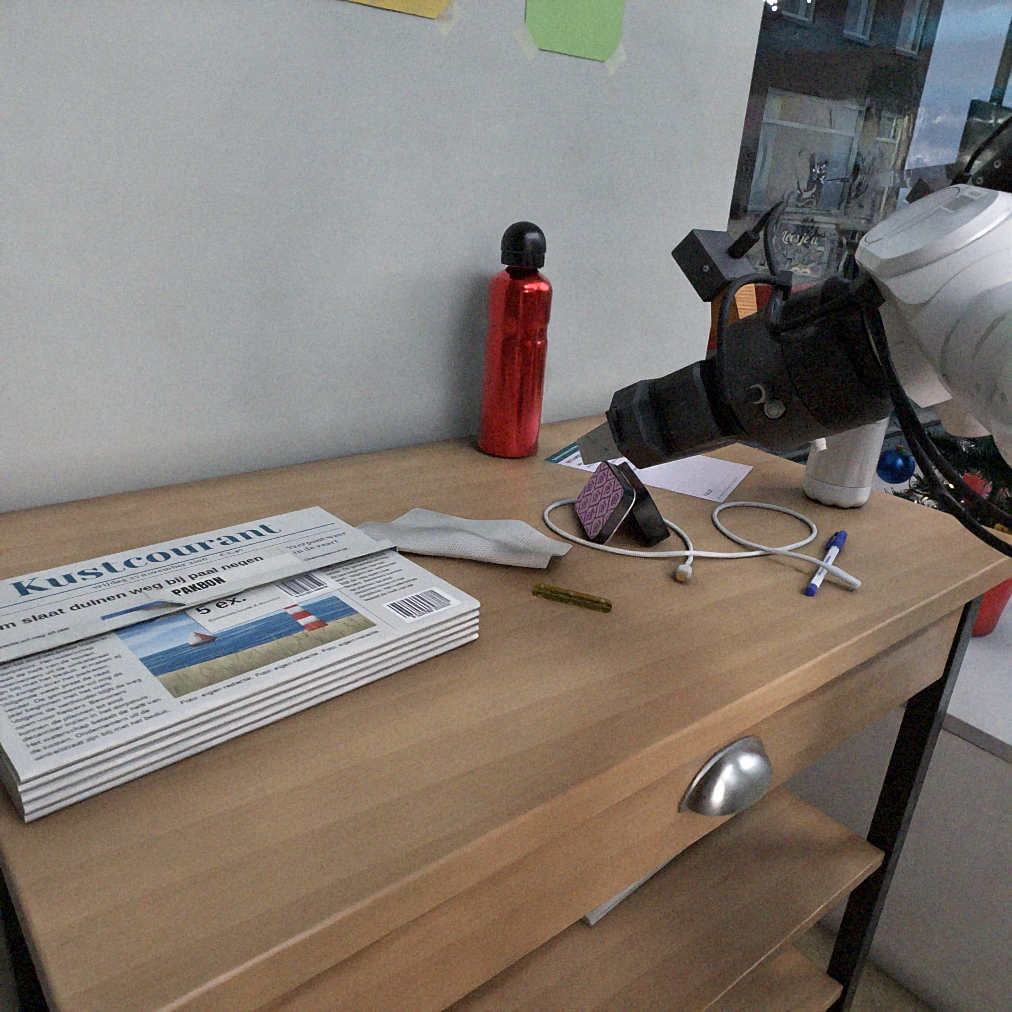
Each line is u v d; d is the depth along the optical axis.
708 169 1.169
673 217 1.157
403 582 0.604
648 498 0.744
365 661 0.528
